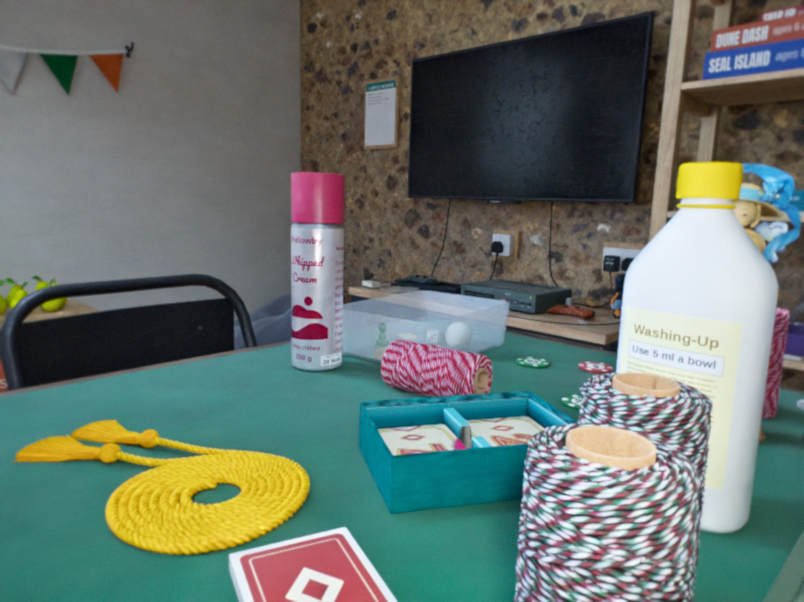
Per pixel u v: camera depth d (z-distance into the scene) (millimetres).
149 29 2762
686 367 345
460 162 2447
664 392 256
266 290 3406
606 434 211
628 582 177
